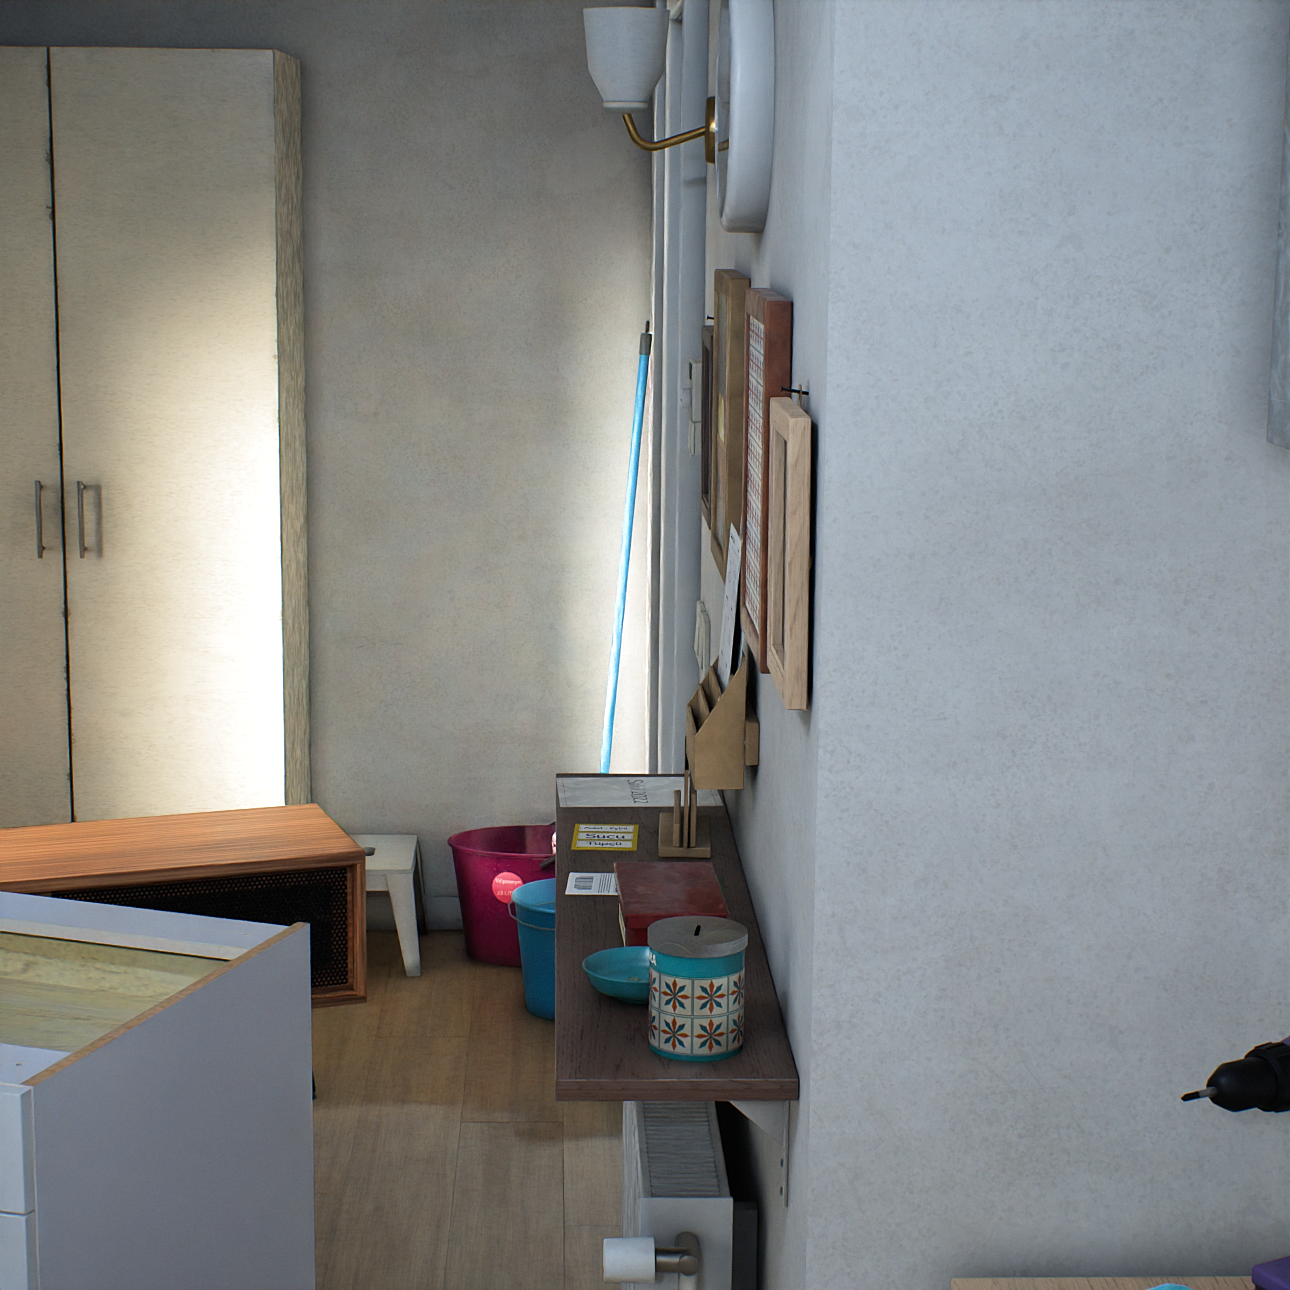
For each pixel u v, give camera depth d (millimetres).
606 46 3310
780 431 2129
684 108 3559
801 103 2186
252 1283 2942
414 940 5608
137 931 2976
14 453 5188
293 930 2987
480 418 5756
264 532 5236
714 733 2623
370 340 5715
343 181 5648
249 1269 2932
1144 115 1945
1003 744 2032
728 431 2771
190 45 5583
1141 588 2013
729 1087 2161
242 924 3008
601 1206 4377
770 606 2225
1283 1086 1877
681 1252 2442
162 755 5314
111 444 5192
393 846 5781
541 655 5861
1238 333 1979
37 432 5182
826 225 1980
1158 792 2044
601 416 5765
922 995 2068
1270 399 1949
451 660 5855
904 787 2036
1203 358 1981
